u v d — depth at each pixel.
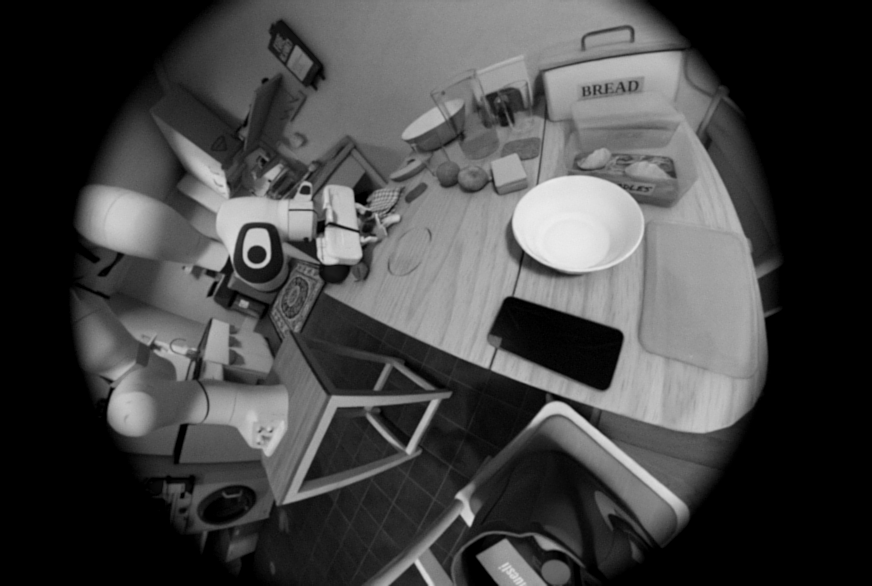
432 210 0.432
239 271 0.253
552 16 0.257
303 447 0.344
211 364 1.181
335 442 1.104
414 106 0.667
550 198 0.241
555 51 0.267
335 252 0.366
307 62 0.531
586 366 0.162
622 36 0.180
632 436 0.453
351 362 1.374
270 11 0.347
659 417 0.109
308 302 2.195
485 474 0.359
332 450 1.083
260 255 0.267
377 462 0.607
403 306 0.345
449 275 0.322
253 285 0.284
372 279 0.430
